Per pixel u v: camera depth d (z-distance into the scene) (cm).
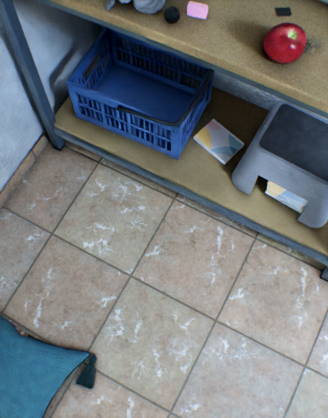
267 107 178.3
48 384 142.0
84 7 100.0
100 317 159.6
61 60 170.3
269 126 143.7
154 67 171.7
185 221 173.4
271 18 97.2
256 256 167.7
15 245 170.3
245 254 168.1
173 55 160.4
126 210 175.4
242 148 166.0
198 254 168.3
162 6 97.4
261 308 160.2
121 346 155.6
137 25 96.9
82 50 181.1
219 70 98.7
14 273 166.0
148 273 165.7
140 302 161.6
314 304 160.4
